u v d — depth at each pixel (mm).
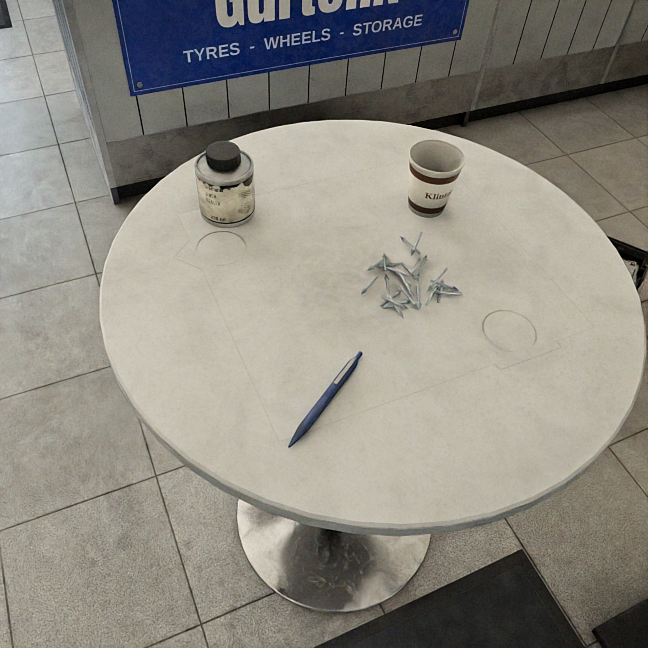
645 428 1513
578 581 1269
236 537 1293
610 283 775
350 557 1257
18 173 2017
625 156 2254
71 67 2018
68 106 2279
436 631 1190
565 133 2329
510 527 1336
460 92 2161
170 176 866
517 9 2002
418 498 580
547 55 2202
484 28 2004
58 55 2513
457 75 2100
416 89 2072
